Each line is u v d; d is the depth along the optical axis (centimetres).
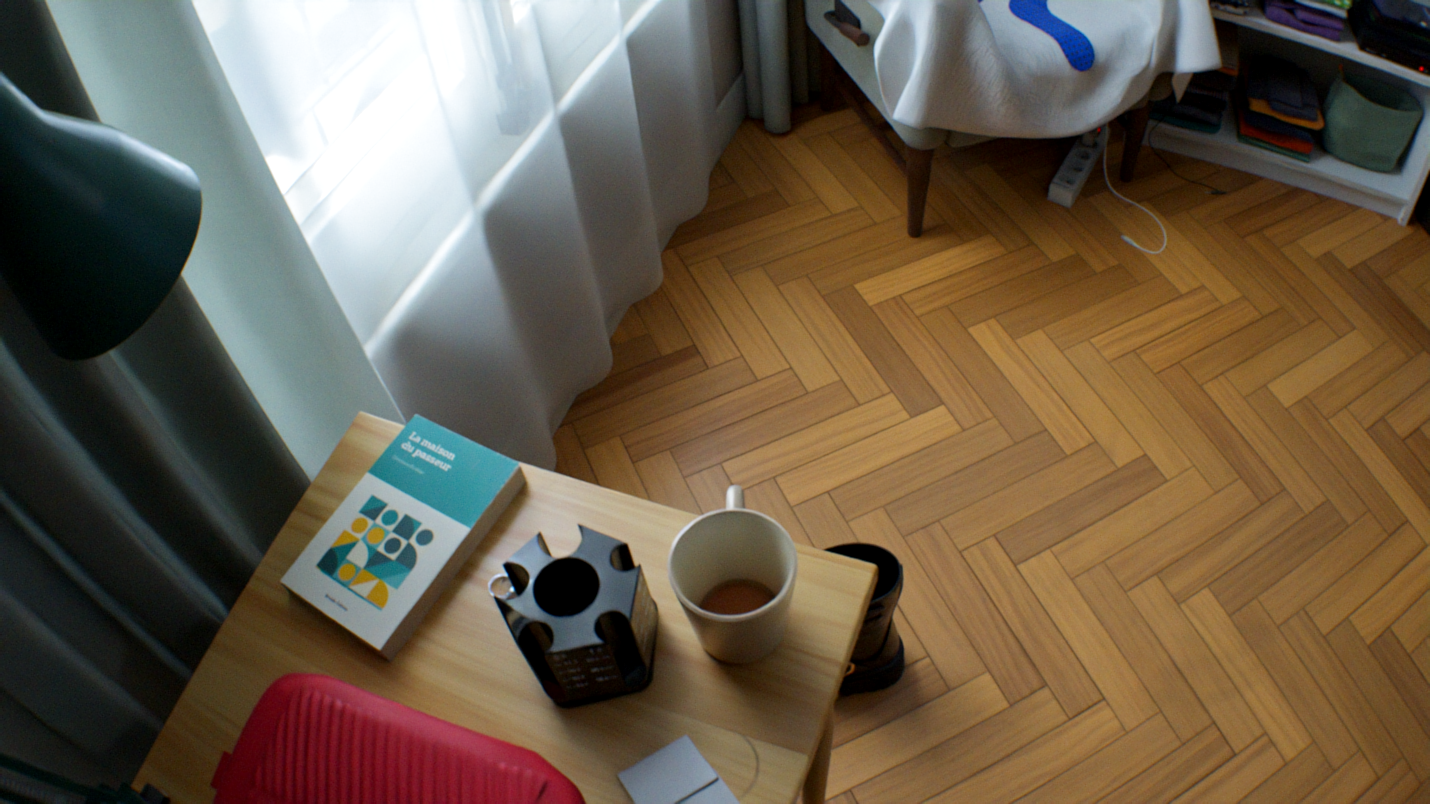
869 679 128.5
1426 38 153.2
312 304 78.4
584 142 145.4
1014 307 175.5
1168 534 142.0
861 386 166.7
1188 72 171.5
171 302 62.0
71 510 56.4
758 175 205.5
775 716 60.4
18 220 37.1
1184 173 197.6
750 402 166.6
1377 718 115.4
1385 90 178.2
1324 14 162.0
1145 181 196.4
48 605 63.5
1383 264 175.6
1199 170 198.1
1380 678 119.5
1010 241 186.8
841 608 65.0
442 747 54.8
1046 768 120.9
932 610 138.8
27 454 51.5
